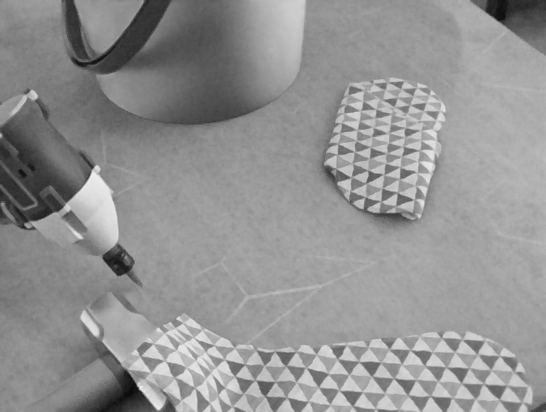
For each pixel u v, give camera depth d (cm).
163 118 82.7
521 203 74.3
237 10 74.4
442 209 74.1
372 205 73.7
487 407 60.1
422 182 73.8
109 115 84.2
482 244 71.2
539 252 70.4
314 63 89.1
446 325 65.6
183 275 69.8
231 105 82.0
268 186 76.7
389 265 69.9
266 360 63.4
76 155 63.2
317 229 72.9
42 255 71.7
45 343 65.5
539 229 72.2
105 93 85.8
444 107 83.2
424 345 63.9
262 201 75.4
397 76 87.2
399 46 90.8
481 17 94.1
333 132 79.8
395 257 70.5
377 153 77.3
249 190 76.4
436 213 73.8
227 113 82.5
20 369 63.9
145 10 67.2
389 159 76.4
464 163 78.0
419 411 60.1
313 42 91.7
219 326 66.2
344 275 69.3
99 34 78.7
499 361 62.7
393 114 81.1
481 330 65.2
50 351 65.0
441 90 85.4
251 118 83.3
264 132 81.8
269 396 61.1
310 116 83.2
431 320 66.0
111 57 72.1
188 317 65.7
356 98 82.6
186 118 82.3
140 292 68.7
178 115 82.1
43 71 89.6
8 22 96.2
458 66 88.1
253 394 61.4
